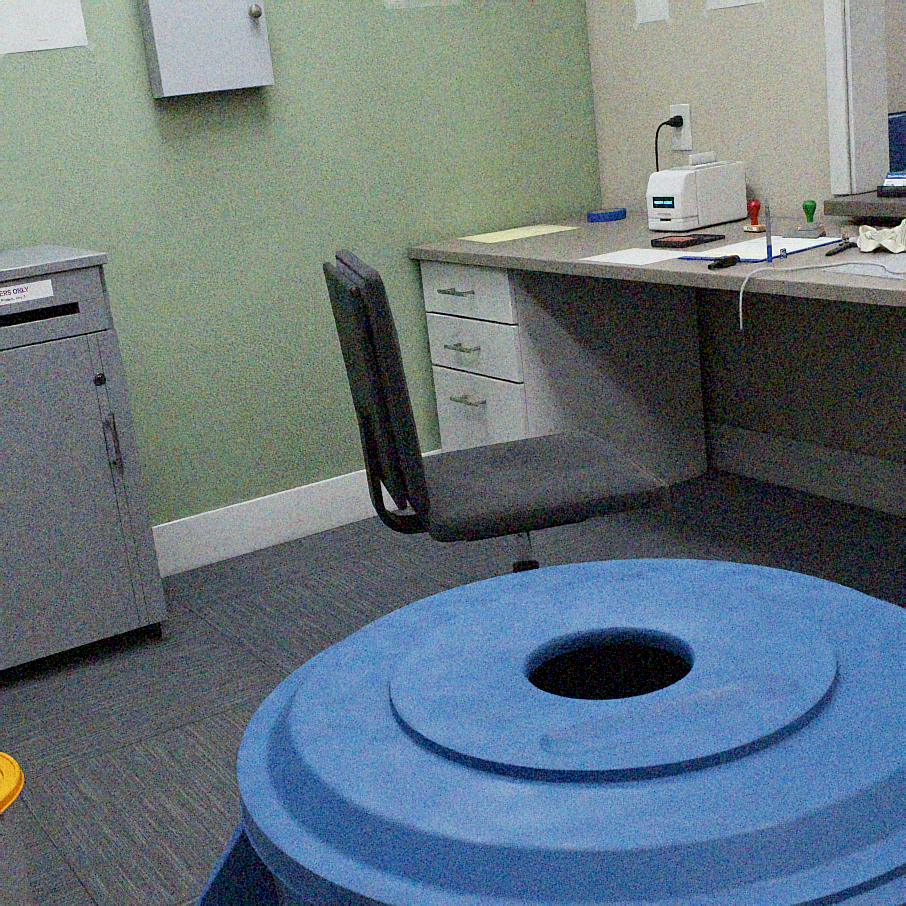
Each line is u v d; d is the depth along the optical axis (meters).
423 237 3.944
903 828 0.866
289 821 0.962
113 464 3.094
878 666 1.030
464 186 3.987
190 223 3.577
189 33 3.412
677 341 3.887
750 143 3.659
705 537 3.509
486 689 1.045
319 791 0.954
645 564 1.287
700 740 0.931
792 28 3.445
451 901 0.847
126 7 3.401
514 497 2.466
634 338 3.804
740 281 2.796
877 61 3.358
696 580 1.235
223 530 3.754
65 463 3.037
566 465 2.633
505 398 3.701
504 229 4.072
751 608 1.136
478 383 3.801
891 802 0.872
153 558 3.181
